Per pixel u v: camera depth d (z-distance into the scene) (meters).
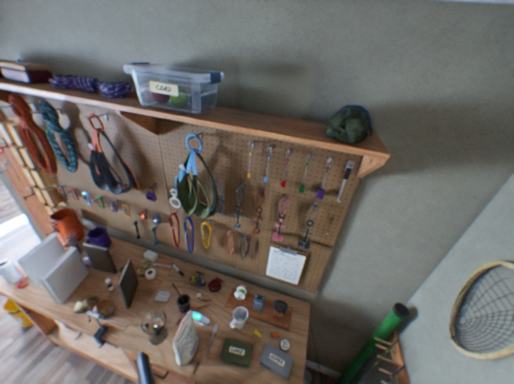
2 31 1.081
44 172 1.503
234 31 0.785
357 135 0.632
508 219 0.730
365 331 1.407
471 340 0.760
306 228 1.103
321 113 0.836
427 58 0.669
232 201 1.159
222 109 0.894
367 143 0.679
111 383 1.651
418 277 1.079
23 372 1.659
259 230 1.150
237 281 1.493
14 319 1.835
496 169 0.759
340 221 1.023
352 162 0.813
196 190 1.072
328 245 1.115
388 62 0.701
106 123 1.147
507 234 0.721
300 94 0.824
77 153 1.336
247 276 1.487
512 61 0.619
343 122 0.641
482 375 0.695
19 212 3.102
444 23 0.621
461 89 0.681
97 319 1.111
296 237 1.152
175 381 1.545
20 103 1.161
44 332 1.681
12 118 1.360
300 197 1.022
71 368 1.705
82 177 1.441
